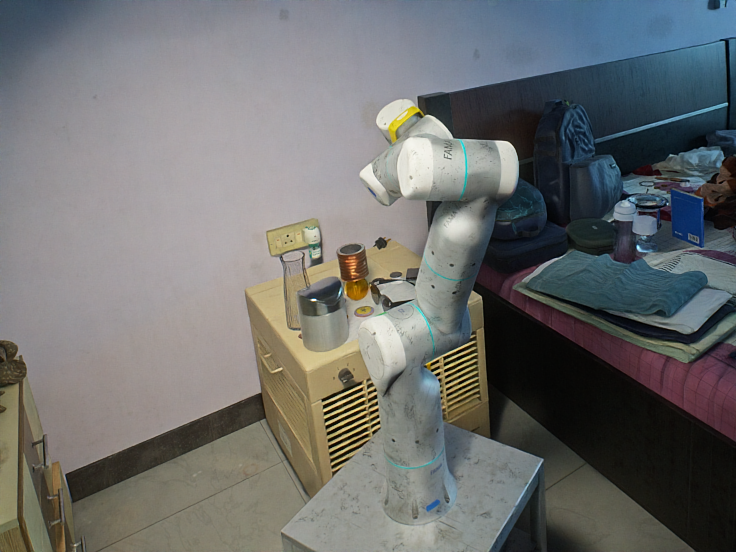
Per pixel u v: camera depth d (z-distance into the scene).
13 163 1.653
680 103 3.088
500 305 2.111
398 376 1.153
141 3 1.754
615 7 2.825
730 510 1.459
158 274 1.913
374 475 1.351
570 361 1.852
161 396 1.986
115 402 1.910
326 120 2.133
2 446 1.370
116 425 1.924
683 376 1.532
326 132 2.141
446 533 1.199
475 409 1.871
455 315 1.149
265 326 1.798
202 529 1.760
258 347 1.943
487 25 2.442
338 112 2.152
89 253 1.795
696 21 3.174
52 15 1.642
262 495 1.864
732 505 1.451
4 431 1.417
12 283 1.701
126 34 1.747
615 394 1.714
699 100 3.171
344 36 2.114
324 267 2.055
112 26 1.724
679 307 1.626
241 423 2.146
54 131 1.692
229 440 2.099
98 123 1.748
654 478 1.652
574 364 1.839
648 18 2.964
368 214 2.293
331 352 1.582
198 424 2.059
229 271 2.037
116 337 1.877
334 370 1.569
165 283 1.929
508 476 1.324
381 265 2.042
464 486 1.306
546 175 2.376
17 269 1.702
